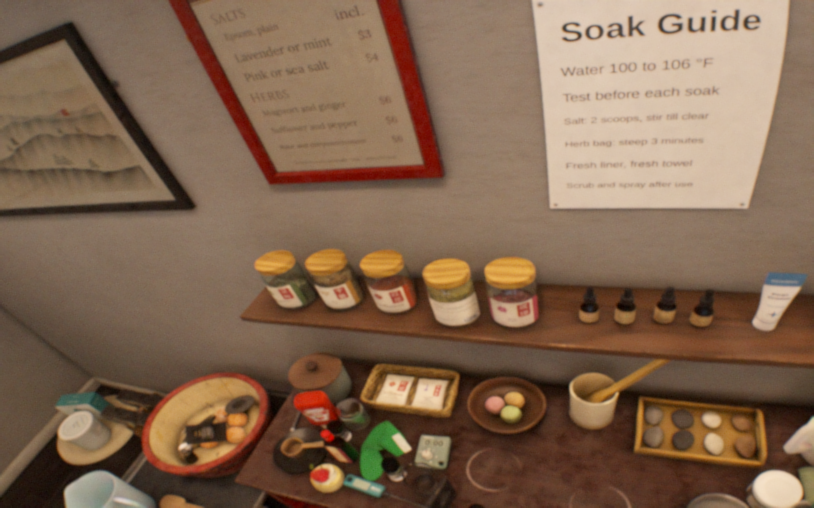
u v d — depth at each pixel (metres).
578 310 0.894
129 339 1.981
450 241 0.961
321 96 0.770
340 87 0.747
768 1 0.479
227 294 1.405
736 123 0.609
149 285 1.512
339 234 1.043
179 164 1.011
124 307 1.720
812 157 0.612
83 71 0.865
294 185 0.962
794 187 0.656
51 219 1.371
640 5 0.534
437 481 1.098
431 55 0.671
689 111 0.619
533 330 0.876
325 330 1.406
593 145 0.704
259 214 1.067
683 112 0.622
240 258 1.231
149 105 0.899
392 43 0.654
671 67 0.581
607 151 0.705
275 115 0.827
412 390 1.336
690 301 0.851
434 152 0.781
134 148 1.001
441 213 0.908
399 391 1.322
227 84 0.793
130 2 0.725
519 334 0.875
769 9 0.486
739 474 0.942
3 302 2.175
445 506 1.017
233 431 1.584
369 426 1.271
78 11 0.762
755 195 0.688
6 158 1.176
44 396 2.442
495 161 0.783
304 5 0.653
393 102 0.742
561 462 1.072
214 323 1.591
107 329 1.971
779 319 0.767
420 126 0.750
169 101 0.877
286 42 0.709
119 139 0.991
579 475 1.035
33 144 1.093
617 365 1.130
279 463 1.210
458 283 0.833
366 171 0.856
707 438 1.008
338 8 0.644
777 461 0.941
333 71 0.728
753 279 0.811
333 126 0.811
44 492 2.140
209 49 0.746
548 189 0.796
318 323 1.021
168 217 1.180
